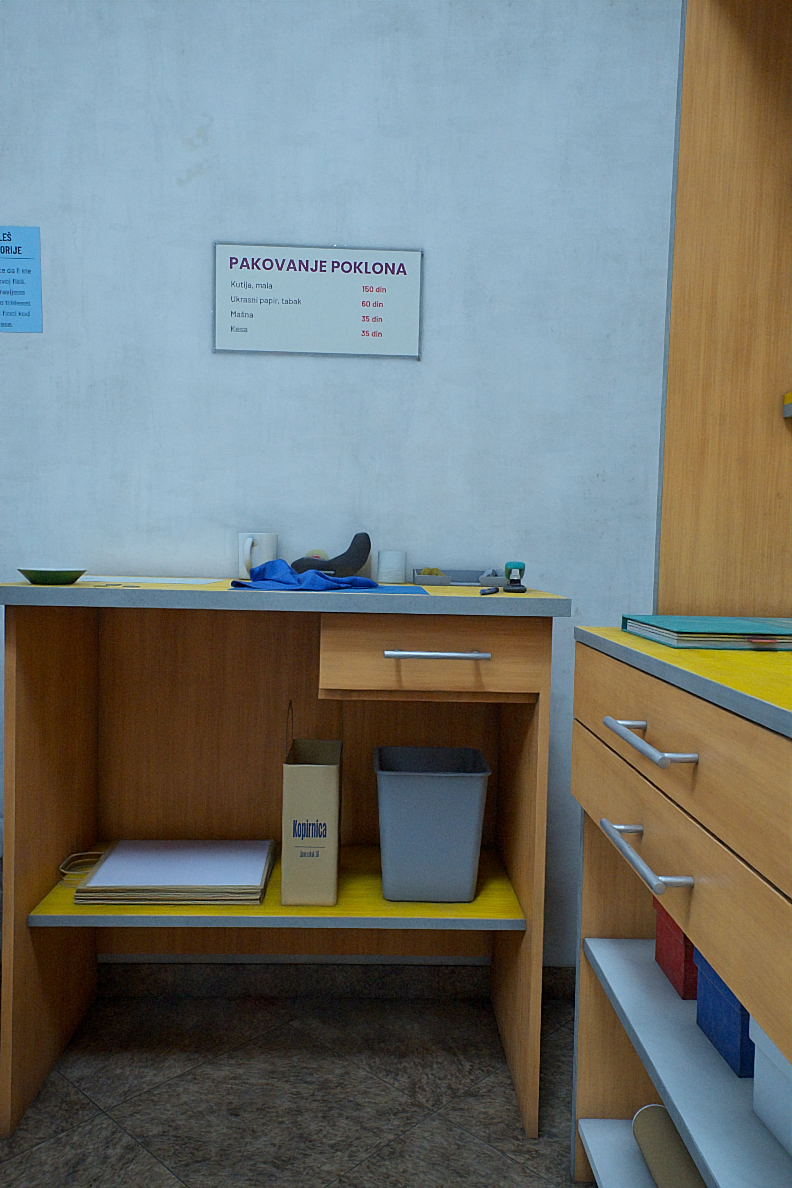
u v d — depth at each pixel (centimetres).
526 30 185.8
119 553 189.5
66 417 187.6
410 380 189.1
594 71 186.6
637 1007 119.0
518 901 163.3
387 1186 139.3
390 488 190.3
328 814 157.9
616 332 189.8
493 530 191.4
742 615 137.3
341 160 186.2
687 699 89.4
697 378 135.0
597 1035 140.4
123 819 190.3
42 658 156.1
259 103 185.1
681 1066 106.0
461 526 191.2
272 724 190.1
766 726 71.4
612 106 187.1
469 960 196.6
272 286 186.5
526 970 154.1
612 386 190.4
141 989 194.1
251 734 190.1
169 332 187.2
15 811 146.1
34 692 152.8
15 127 184.1
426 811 159.2
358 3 184.6
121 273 186.3
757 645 110.4
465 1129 153.0
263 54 184.6
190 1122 153.3
